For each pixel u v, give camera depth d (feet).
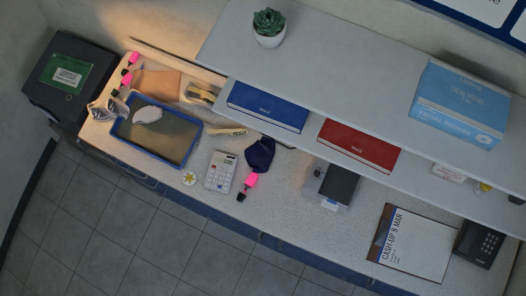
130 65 6.369
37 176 8.677
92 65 6.907
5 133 7.266
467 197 4.182
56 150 9.024
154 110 5.959
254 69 3.675
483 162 3.309
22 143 7.882
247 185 5.588
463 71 3.623
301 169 5.713
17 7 6.499
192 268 8.058
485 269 5.065
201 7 4.738
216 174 5.664
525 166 3.275
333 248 5.312
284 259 8.095
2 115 7.038
